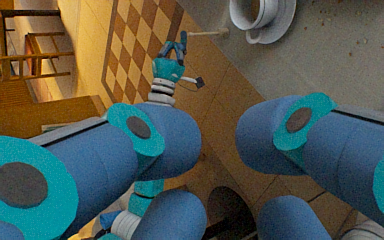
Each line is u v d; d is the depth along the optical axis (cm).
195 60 216.4
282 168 6.9
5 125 309.7
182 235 8.6
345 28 55.2
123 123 6.2
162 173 7.2
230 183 210.0
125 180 5.6
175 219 8.6
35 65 412.8
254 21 67.9
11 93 653.4
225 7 77.3
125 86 312.8
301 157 6.0
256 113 7.4
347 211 146.2
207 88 211.5
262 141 7.0
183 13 217.8
